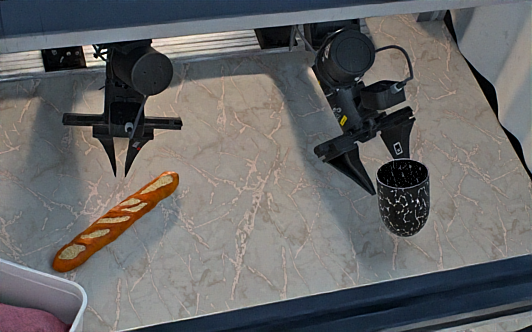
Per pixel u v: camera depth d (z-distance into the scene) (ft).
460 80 5.380
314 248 4.492
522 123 5.067
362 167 3.942
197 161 4.720
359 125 3.925
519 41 5.044
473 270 1.724
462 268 1.724
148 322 4.112
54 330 3.788
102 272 4.236
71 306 3.758
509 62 5.175
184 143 4.782
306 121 5.002
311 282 4.368
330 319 1.639
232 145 4.821
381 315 1.634
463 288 1.722
